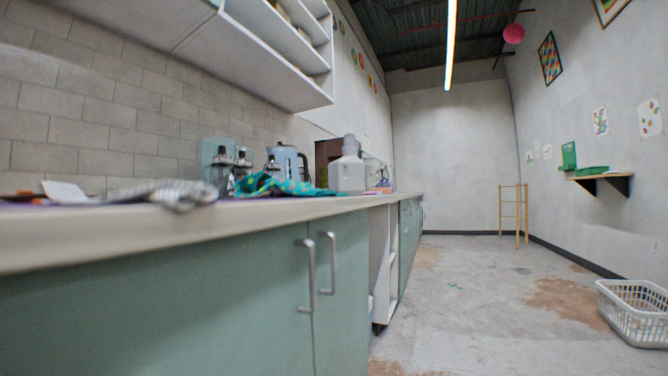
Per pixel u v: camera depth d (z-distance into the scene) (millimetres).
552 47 1938
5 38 242
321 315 436
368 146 2908
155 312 160
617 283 929
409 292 1788
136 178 567
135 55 537
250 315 264
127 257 146
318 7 1163
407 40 3717
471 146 3979
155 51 594
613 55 1102
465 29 3201
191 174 743
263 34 869
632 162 1091
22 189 310
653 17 669
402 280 1564
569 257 1962
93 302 118
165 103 646
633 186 1091
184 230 169
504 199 3688
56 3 314
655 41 711
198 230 181
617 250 1239
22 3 253
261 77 885
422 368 895
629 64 970
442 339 1100
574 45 1553
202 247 213
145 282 157
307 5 1143
